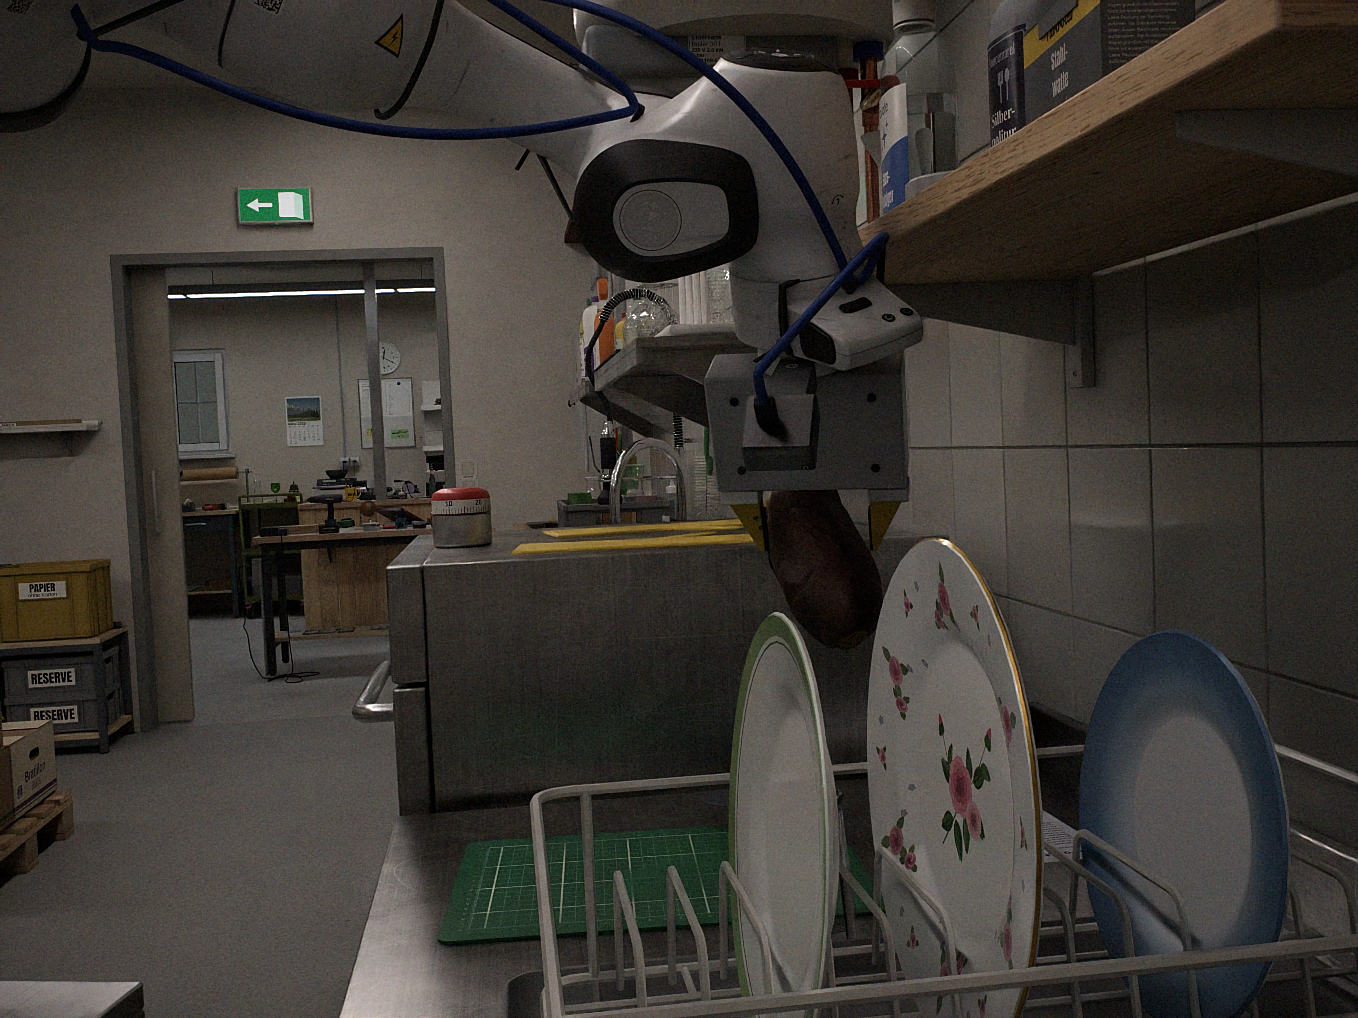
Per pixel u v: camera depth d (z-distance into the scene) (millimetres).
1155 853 672
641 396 2450
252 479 11208
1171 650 651
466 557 1251
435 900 946
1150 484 1017
